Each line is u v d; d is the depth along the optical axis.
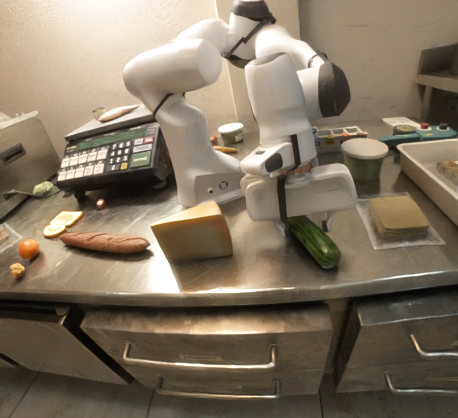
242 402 0.850
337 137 0.756
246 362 0.497
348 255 0.444
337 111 0.425
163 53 0.480
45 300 0.536
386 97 1.017
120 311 0.510
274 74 0.347
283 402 0.822
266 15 0.602
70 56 1.026
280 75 0.347
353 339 0.431
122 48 1.000
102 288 0.495
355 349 0.437
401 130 0.763
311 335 0.411
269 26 0.609
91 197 0.873
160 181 0.785
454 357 0.349
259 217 0.485
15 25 0.963
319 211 0.443
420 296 0.398
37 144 1.074
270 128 0.388
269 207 0.470
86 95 1.137
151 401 0.900
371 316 0.395
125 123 0.796
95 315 0.510
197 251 0.499
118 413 0.873
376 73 0.964
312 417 0.761
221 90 1.090
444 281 0.375
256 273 0.457
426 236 0.433
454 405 0.703
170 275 0.493
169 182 0.832
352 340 0.438
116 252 0.565
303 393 0.606
